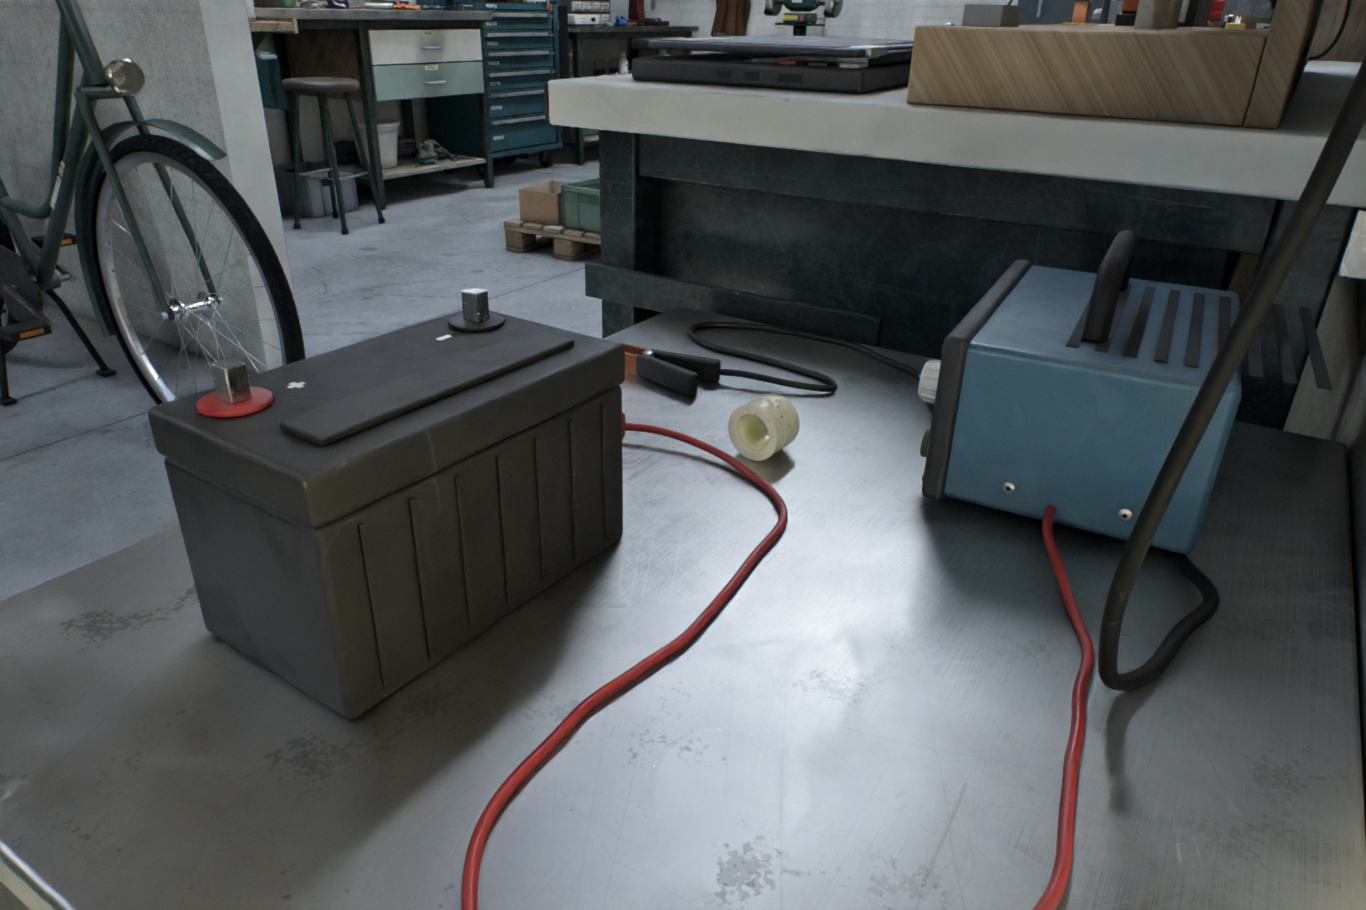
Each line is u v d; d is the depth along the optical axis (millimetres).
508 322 399
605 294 822
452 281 3437
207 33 2153
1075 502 415
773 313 737
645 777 288
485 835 263
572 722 305
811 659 343
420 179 5397
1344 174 515
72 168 1978
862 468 487
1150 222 607
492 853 261
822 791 285
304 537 279
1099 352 404
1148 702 325
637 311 860
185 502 318
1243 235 581
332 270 3541
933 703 322
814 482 471
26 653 336
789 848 265
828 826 273
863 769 293
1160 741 308
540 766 292
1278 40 525
